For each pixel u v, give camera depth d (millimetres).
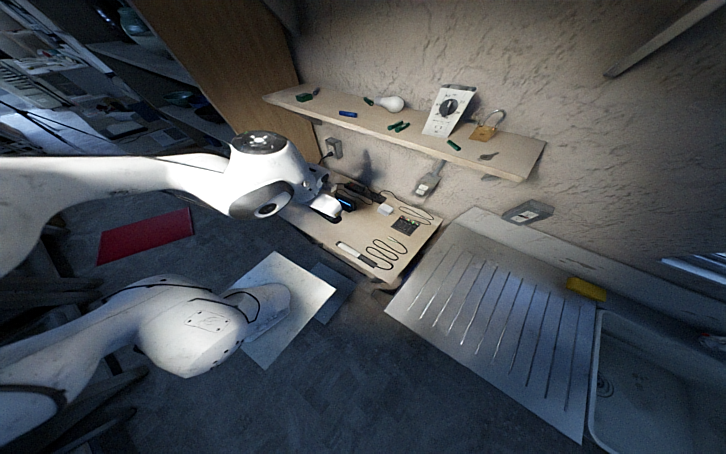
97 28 724
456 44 342
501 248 740
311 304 582
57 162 154
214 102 484
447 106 312
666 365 661
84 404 866
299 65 580
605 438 586
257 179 226
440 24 331
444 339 547
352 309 1327
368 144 714
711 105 252
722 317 490
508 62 324
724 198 317
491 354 525
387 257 706
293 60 577
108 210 1914
